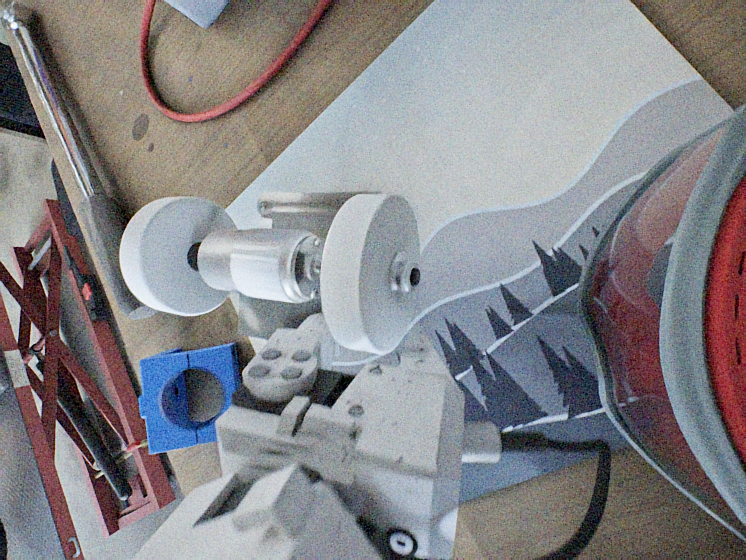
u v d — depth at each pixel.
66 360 1.685
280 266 0.164
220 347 0.262
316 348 0.122
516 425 0.188
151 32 0.314
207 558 0.061
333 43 0.234
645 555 0.168
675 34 0.158
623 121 0.165
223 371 0.261
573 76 0.173
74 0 0.365
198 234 0.210
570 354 0.177
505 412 0.191
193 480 0.304
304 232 0.174
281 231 0.175
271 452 0.088
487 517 0.199
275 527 0.057
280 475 0.059
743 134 0.101
